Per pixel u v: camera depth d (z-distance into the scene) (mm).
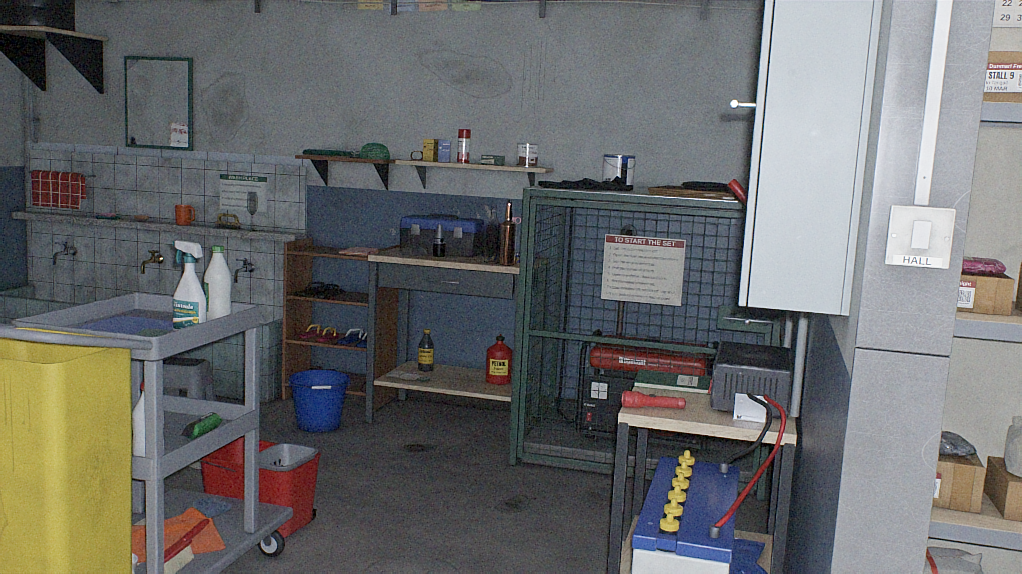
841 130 1386
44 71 5543
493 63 4838
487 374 4782
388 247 4950
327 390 4508
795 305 1437
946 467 2332
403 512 3651
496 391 4631
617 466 2419
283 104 5180
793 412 2404
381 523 3538
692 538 1869
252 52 5186
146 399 2460
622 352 4268
